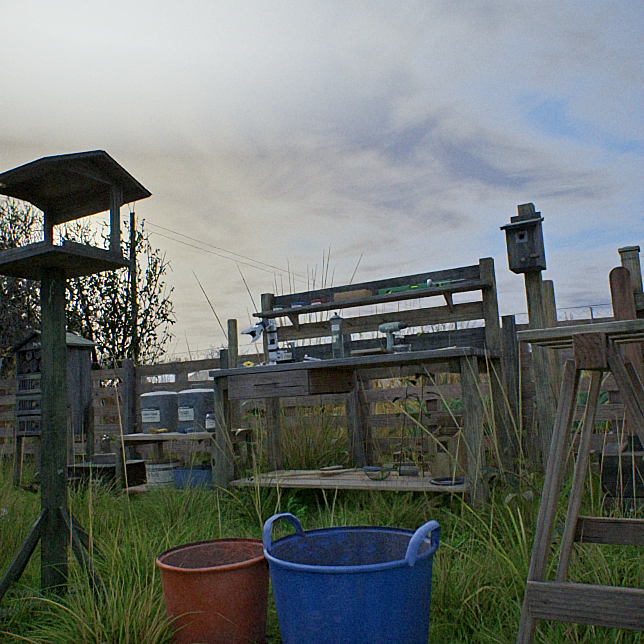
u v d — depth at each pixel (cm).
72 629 158.4
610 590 97.2
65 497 205.2
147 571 211.0
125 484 396.6
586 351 98.0
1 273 217.3
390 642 123.2
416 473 321.0
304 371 311.6
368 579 121.8
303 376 311.7
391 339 333.4
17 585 209.1
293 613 127.0
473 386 271.0
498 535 235.0
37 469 486.8
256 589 148.3
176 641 146.2
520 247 295.5
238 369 332.9
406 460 325.4
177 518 306.7
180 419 389.4
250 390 327.7
